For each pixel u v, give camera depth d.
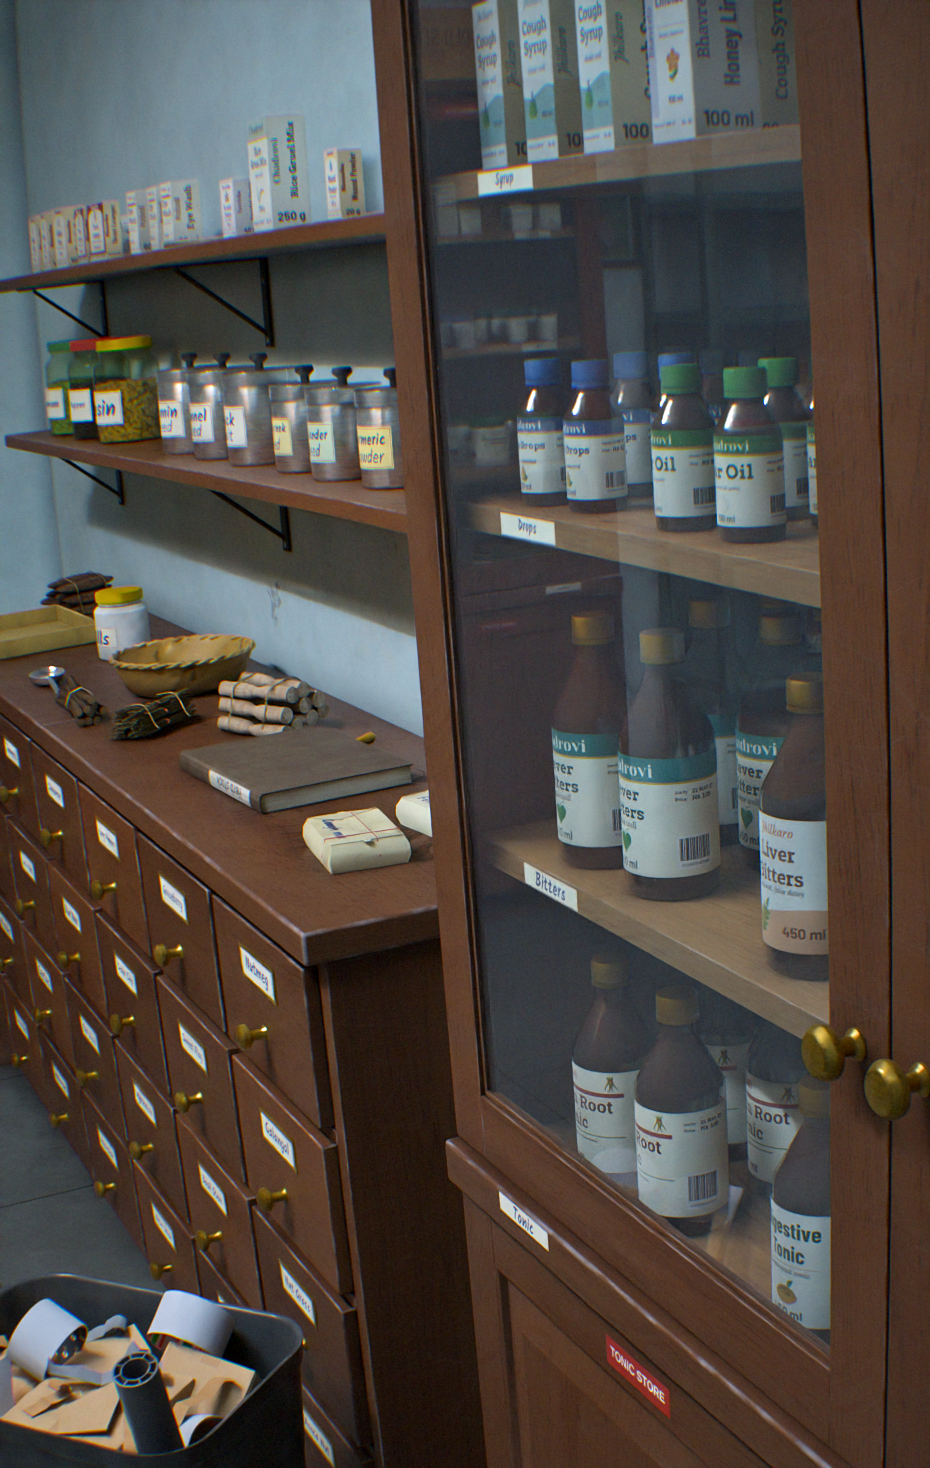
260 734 2.645
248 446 2.607
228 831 2.240
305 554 2.892
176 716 2.744
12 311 4.176
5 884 3.474
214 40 2.829
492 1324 1.786
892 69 0.913
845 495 1.038
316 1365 2.219
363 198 2.147
